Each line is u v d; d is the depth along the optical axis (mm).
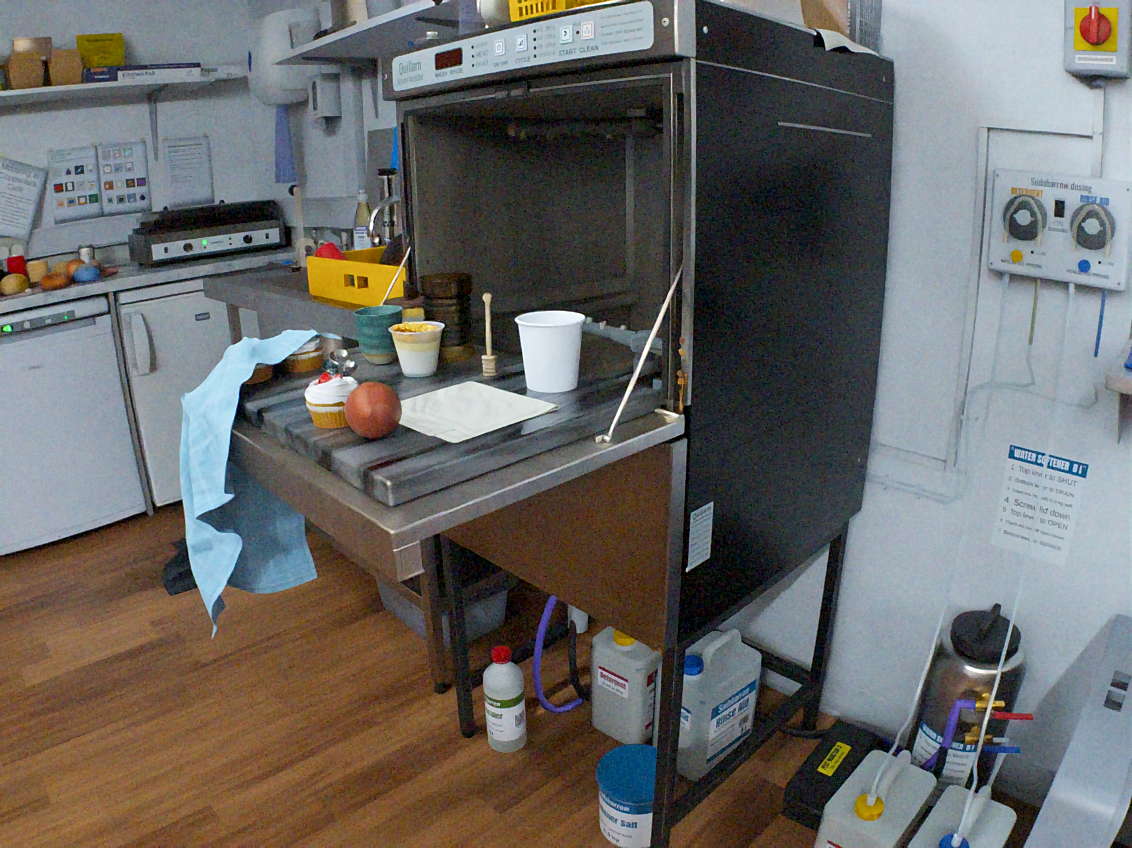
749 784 1427
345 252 1750
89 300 2294
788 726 1585
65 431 2307
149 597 2114
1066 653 1183
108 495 2464
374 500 704
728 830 1315
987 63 1065
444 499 705
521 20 905
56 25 2403
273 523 1195
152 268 2583
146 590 2151
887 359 1344
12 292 2175
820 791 1285
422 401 894
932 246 1227
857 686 1548
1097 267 967
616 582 1030
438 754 1539
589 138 1455
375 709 1678
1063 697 1197
